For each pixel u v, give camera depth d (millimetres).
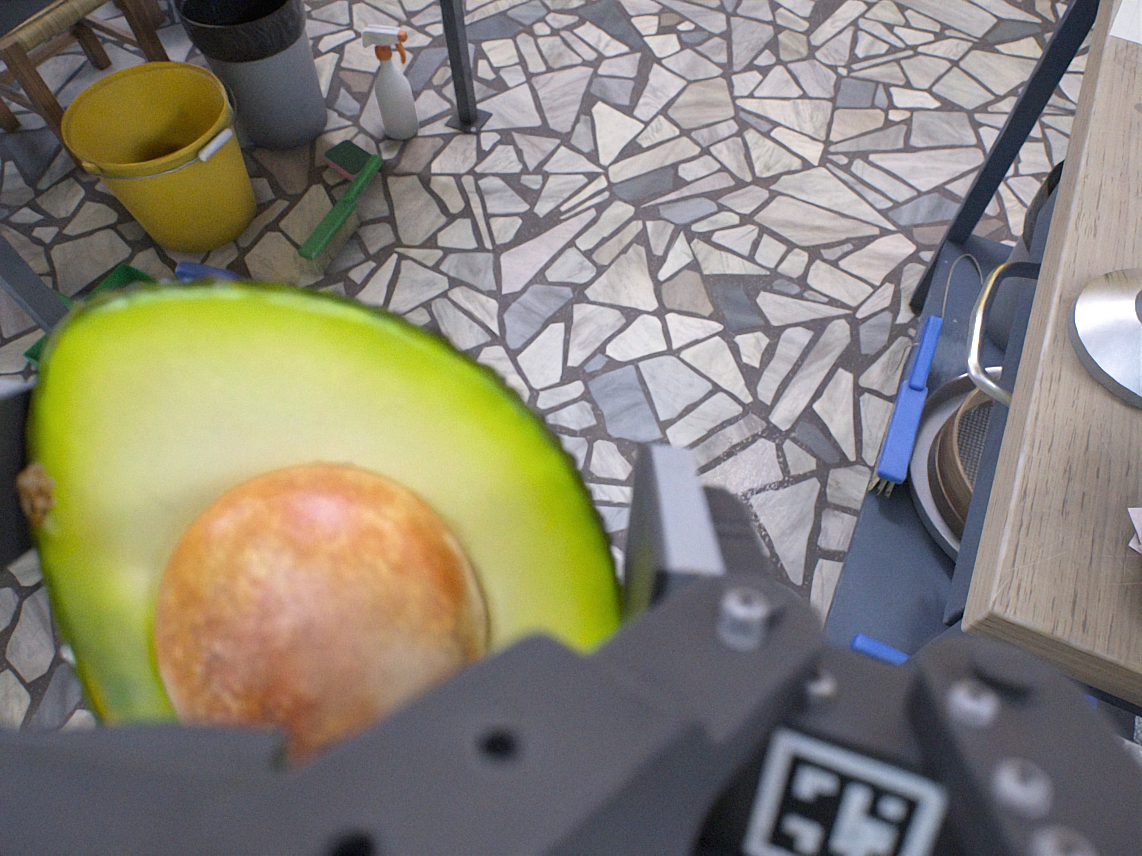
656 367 1415
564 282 1521
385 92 1638
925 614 996
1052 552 363
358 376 100
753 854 64
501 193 1648
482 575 101
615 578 101
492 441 100
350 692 85
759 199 1636
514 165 1693
